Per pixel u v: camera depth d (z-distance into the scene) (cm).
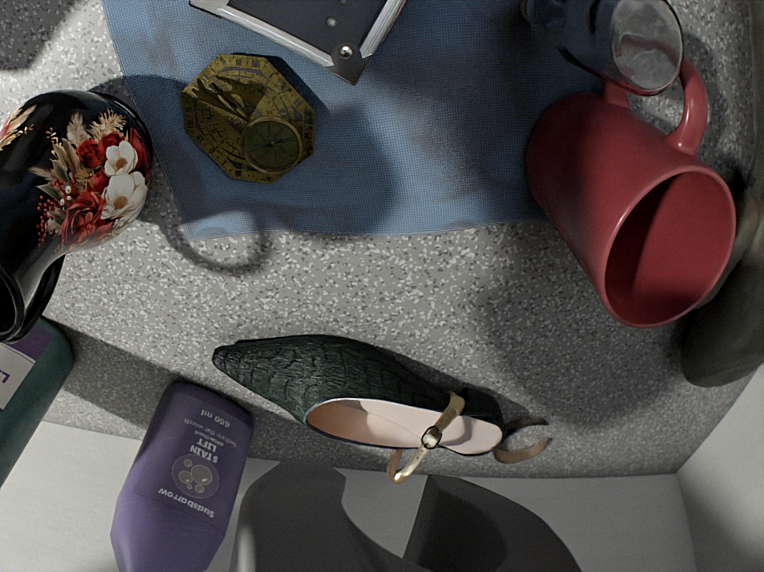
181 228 29.8
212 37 20.5
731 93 6.7
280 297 30.5
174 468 33.9
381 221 23.7
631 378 20.7
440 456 34.8
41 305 26.7
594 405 23.9
